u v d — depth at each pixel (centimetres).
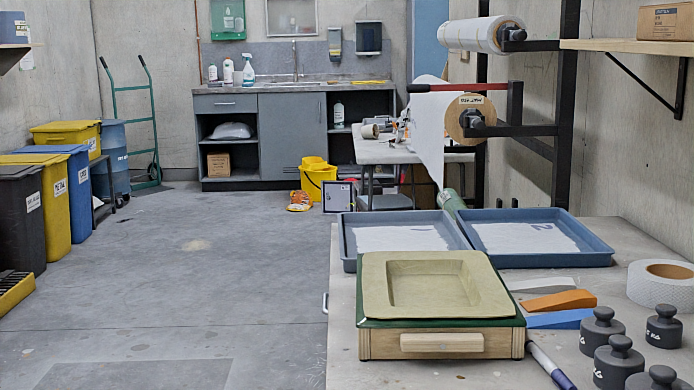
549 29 225.2
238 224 474.6
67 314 326.7
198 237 446.1
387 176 568.8
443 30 260.2
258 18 587.6
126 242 438.9
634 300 117.3
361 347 97.3
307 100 550.8
